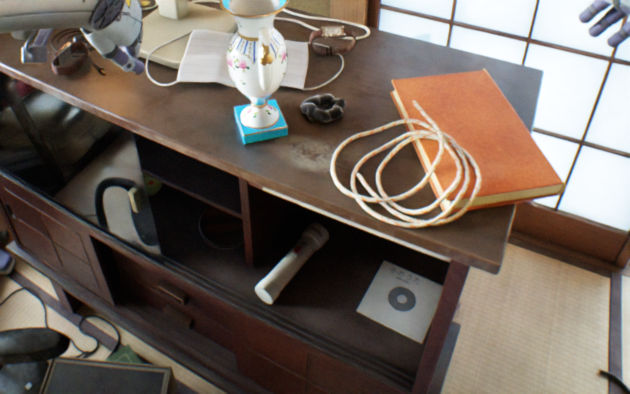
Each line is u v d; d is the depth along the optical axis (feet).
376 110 2.458
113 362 4.012
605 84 4.204
